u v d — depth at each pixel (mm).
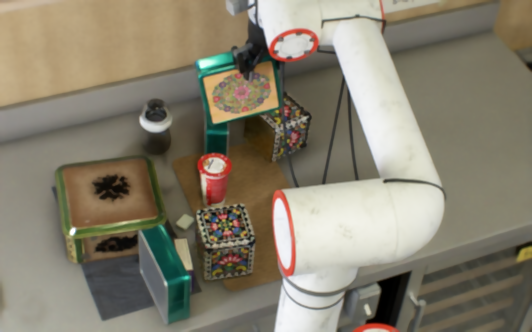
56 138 2194
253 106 1868
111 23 2095
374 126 1393
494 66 2495
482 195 2168
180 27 2182
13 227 2004
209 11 2184
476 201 2154
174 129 2243
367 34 1486
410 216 1265
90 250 1931
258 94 1851
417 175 1314
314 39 1513
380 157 1369
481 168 2228
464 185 2186
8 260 1943
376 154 1381
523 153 2274
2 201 2051
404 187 1285
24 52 2054
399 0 2407
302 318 1387
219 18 2211
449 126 2321
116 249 1948
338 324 2175
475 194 2169
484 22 2566
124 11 2087
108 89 2192
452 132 2307
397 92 1420
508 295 2668
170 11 2139
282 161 2196
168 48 2211
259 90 1846
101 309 1876
